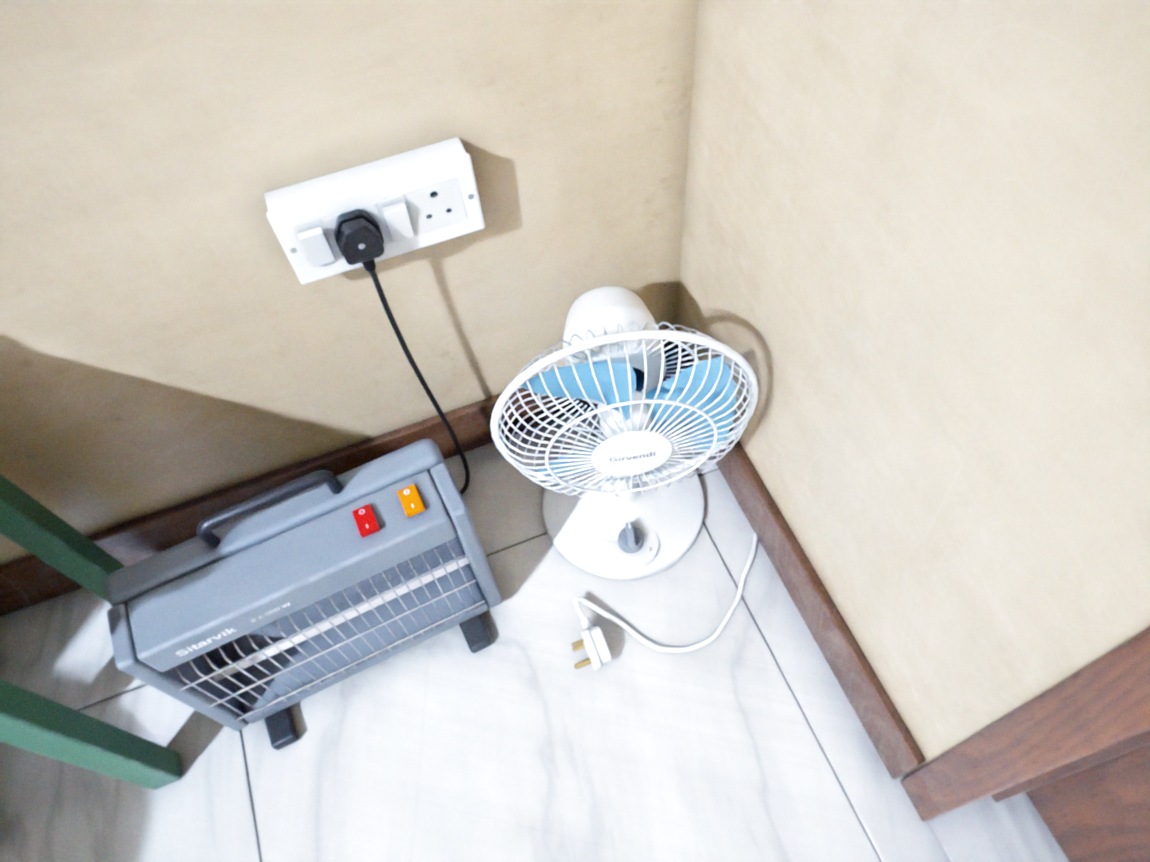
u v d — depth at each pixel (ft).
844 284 2.103
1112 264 1.302
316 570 2.432
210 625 2.361
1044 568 1.726
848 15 1.715
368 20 2.029
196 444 3.020
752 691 3.051
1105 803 2.389
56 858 2.862
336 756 2.999
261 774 2.978
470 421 3.486
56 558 2.789
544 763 2.951
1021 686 1.962
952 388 1.816
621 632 3.194
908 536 2.237
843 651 2.886
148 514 3.239
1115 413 1.400
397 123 2.284
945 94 1.525
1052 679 1.834
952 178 1.585
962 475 1.894
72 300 2.345
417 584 2.995
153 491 3.140
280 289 2.594
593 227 2.894
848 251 2.030
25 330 2.366
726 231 2.699
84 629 3.306
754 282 2.627
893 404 2.076
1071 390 1.479
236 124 2.114
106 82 1.917
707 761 2.929
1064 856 2.707
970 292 1.649
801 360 2.495
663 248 3.124
